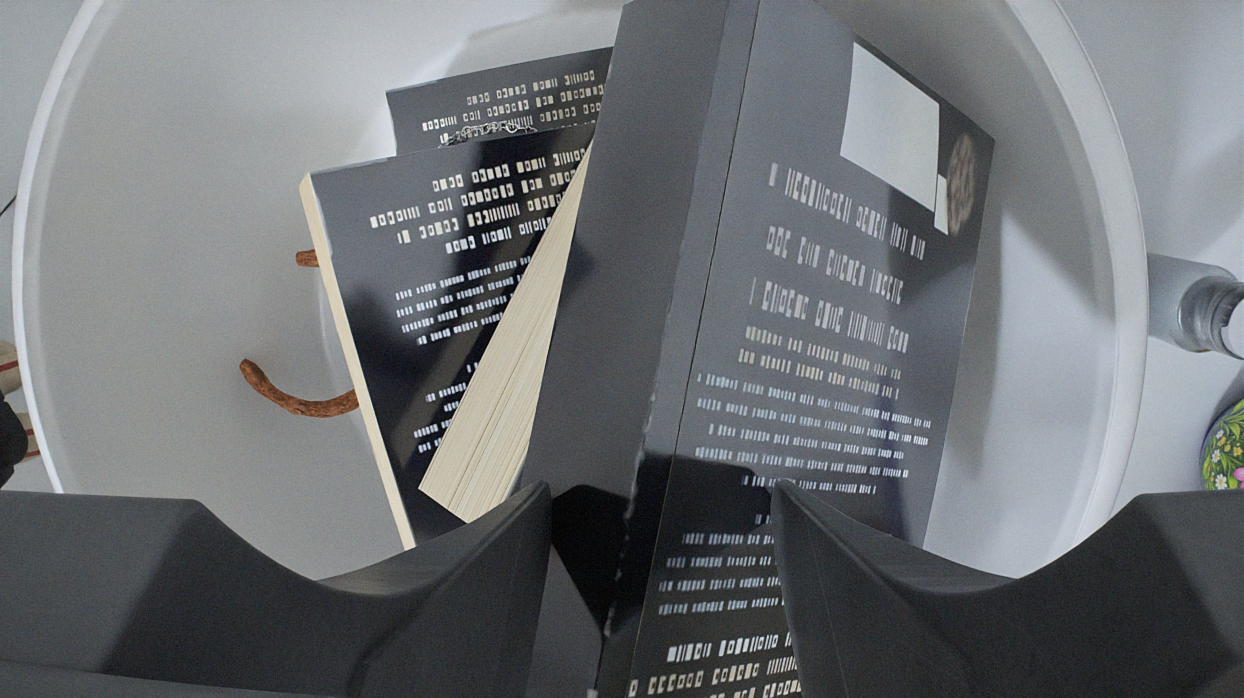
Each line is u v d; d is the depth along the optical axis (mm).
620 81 165
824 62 154
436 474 197
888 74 168
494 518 116
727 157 141
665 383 136
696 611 144
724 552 147
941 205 184
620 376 144
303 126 299
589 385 152
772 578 157
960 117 187
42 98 194
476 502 175
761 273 147
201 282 287
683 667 143
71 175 210
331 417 329
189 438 282
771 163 147
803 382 157
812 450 160
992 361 247
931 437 192
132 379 256
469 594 93
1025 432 223
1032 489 214
